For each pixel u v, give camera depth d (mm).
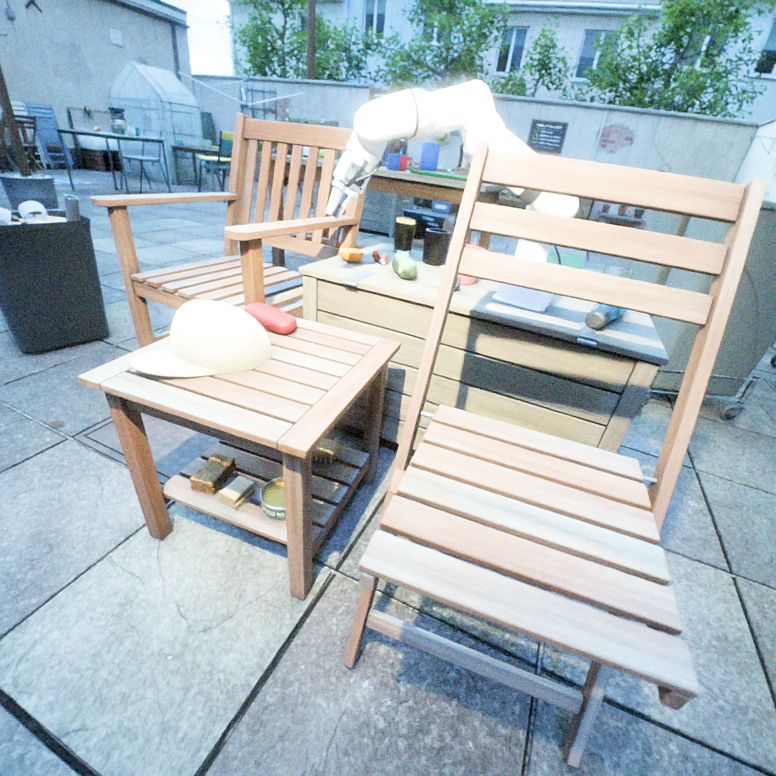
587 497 543
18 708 626
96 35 7045
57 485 1014
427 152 2775
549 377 955
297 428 633
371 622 721
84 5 6733
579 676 770
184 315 717
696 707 743
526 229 638
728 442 1600
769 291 1447
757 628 899
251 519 857
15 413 1233
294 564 781
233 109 8930
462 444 612
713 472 1409
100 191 5312
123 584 818
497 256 650
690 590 970
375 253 1226
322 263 1148
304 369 801
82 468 1074
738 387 1684
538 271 635
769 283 1430
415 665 755
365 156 843
